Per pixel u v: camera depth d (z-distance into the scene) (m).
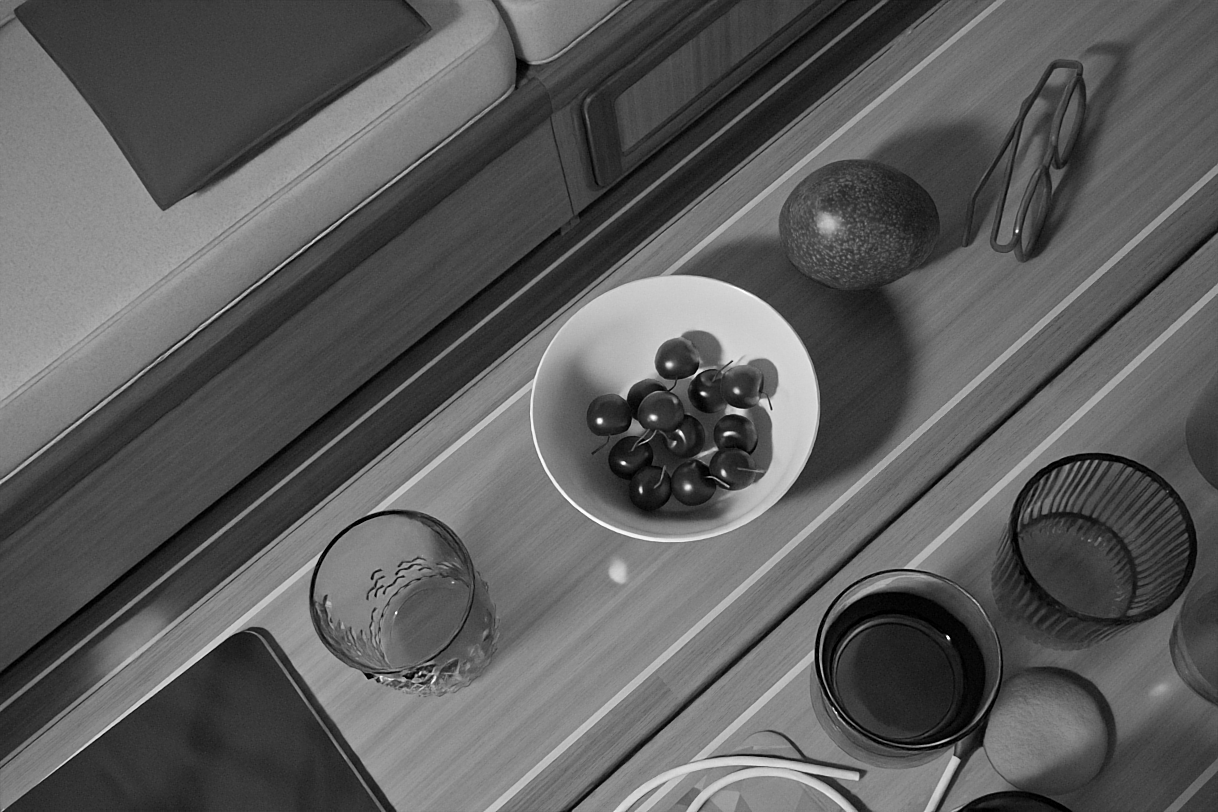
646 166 1.667
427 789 0.679
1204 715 0.655
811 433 0.664
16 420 1.194
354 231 1.301
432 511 0.736
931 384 0.734
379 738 0.691
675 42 1.441
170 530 1.479
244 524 1.541
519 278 1.626
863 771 0.661
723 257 0.777
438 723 0.691
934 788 0.654
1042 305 0.745
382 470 0.748
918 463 0.718
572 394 0.718
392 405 1.579
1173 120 0.781
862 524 0.709
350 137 1.238
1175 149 0.773
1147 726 0.655
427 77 1.253
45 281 1.200
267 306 1.285
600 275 1.616
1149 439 0.710
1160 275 0.748
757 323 0.705
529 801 0.672
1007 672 0.672
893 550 0.702
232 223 1.218
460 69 1.268
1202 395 0.685
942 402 0.730
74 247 1.211
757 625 0.694
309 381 1.452
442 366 1.591
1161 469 0.703
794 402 0.697
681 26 1.429
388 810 0.677
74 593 1.437
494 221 1.475
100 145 1.250
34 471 1.236
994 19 0.820
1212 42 0.798
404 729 0.692
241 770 0.685
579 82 1.374
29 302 1.193
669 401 0.695
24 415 1.196
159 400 1.274
